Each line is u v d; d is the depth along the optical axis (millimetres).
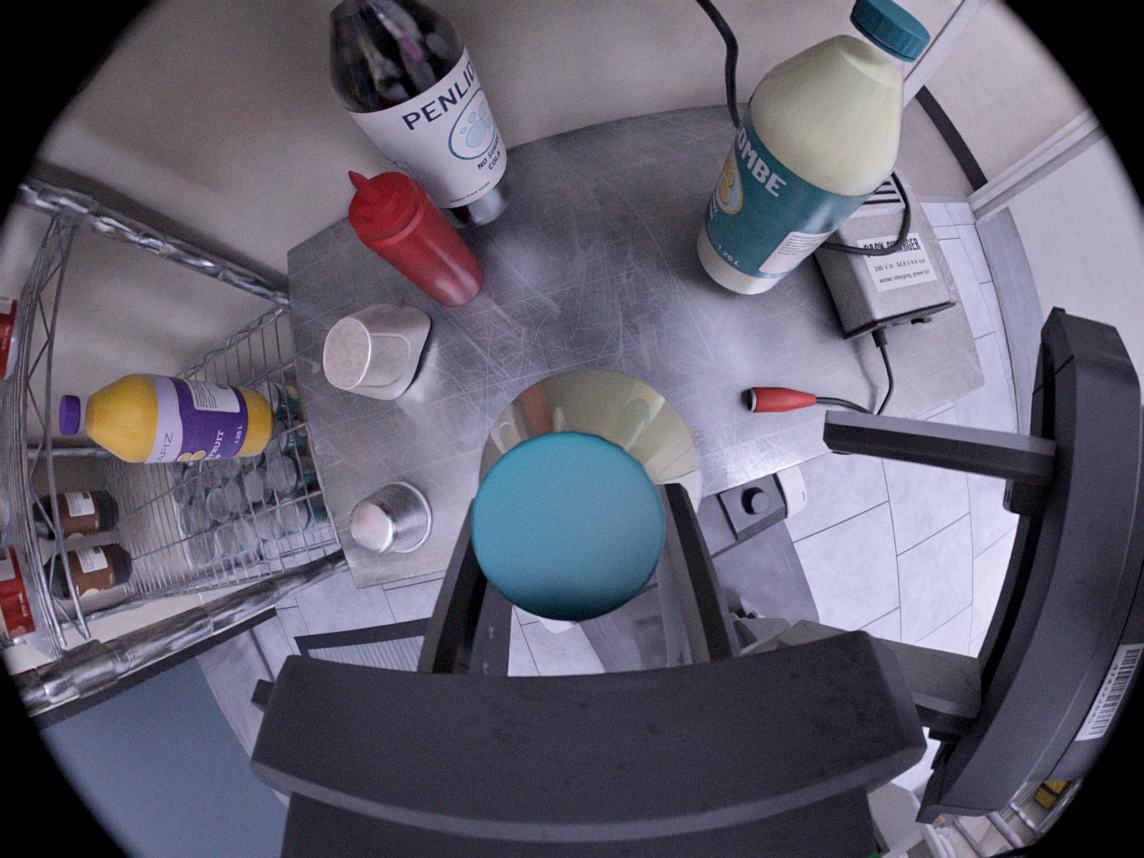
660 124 396
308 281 424
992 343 930
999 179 707
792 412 389
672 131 395
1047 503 50
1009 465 56
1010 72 343
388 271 416
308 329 423
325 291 422
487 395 408
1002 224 772
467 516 109
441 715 50
